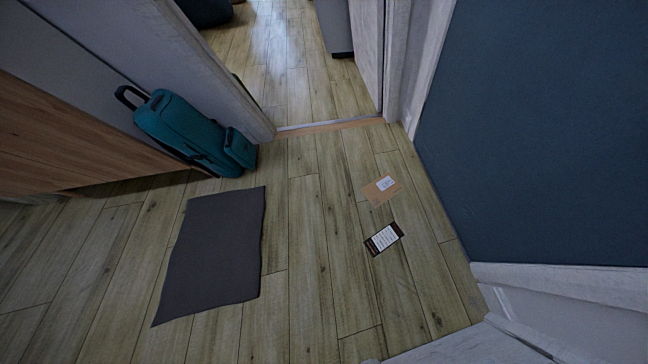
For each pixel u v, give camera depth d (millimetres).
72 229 708
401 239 751
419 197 857
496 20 374
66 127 474
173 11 513
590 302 325
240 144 783
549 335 429
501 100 407
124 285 624
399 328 601
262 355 551
